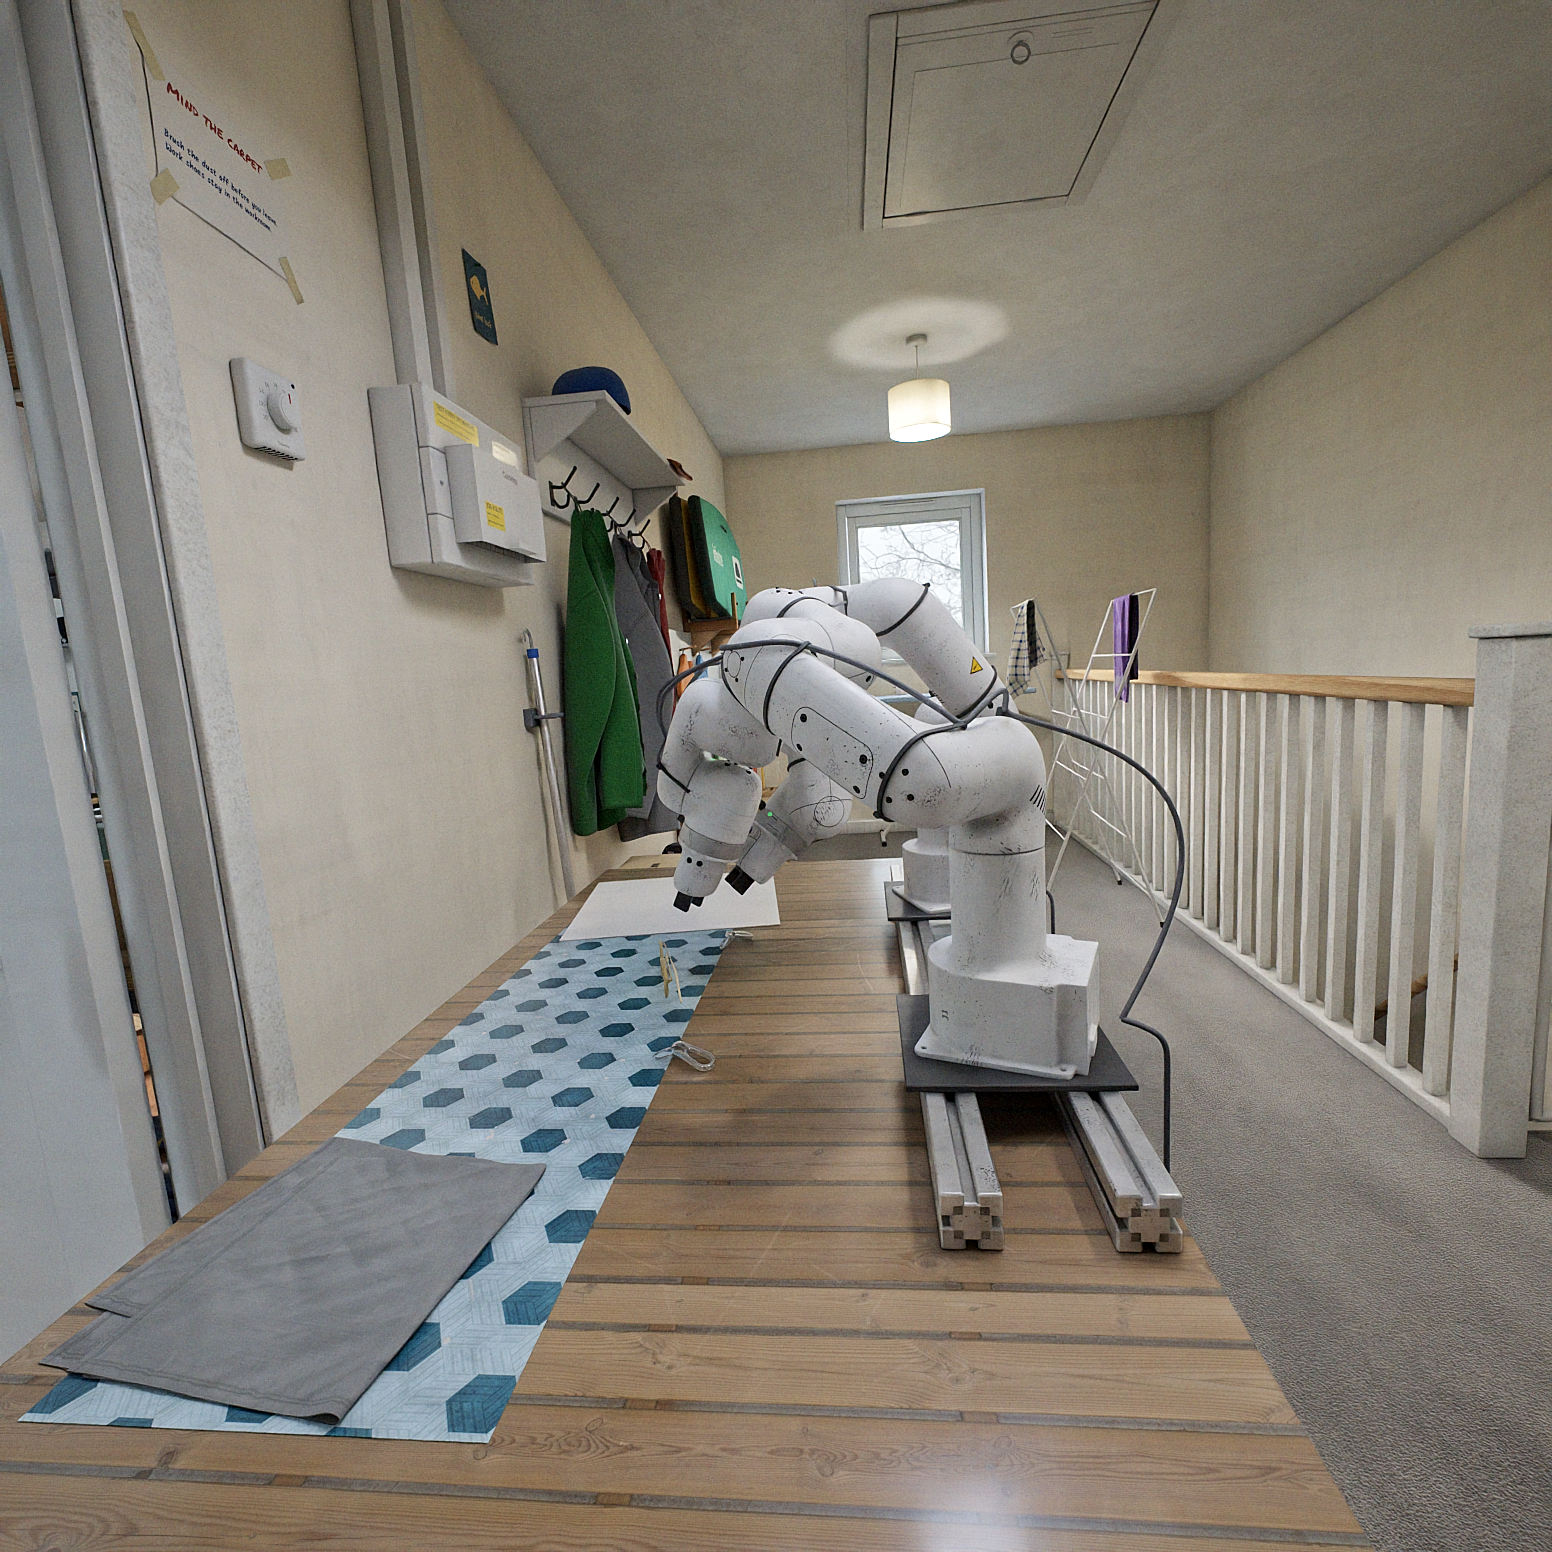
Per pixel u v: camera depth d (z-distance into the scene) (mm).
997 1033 650
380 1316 490
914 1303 479
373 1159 654
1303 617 3809
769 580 5014
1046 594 4873
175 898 895
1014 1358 437
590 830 1985
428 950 1321
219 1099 932
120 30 811
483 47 1651
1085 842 4415
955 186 2231
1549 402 2436
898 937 1093
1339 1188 1583
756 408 4046
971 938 674
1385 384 3158
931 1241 529
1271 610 4093
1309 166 2267
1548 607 2477
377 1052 1170
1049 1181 581
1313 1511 351
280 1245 560
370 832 1180
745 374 3572
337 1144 681
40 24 771
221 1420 431
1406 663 3121
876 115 1918
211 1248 564
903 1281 497
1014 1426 399
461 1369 453
